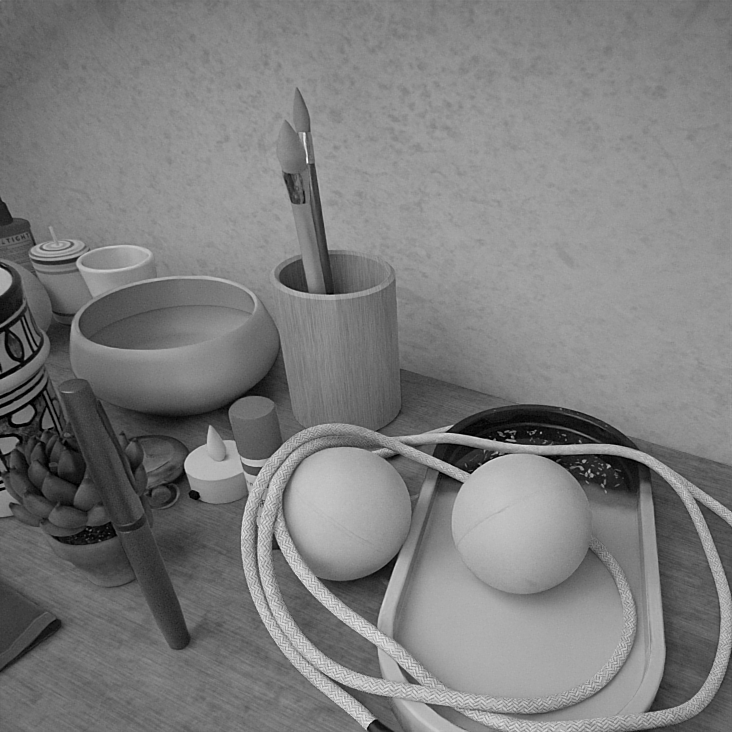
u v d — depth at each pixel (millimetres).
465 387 479
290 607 317
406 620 302
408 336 501
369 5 376
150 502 368
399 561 313
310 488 295
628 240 389
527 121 375
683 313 400
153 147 503
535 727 249
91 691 278
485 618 305
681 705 265
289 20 401
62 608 310
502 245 425
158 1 432
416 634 296
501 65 364
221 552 342
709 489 401
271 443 305
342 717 274
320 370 391
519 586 290
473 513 286
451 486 376
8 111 548
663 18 321
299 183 318
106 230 579
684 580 342
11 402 320
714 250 372
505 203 409
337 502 292
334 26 392
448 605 310
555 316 438
